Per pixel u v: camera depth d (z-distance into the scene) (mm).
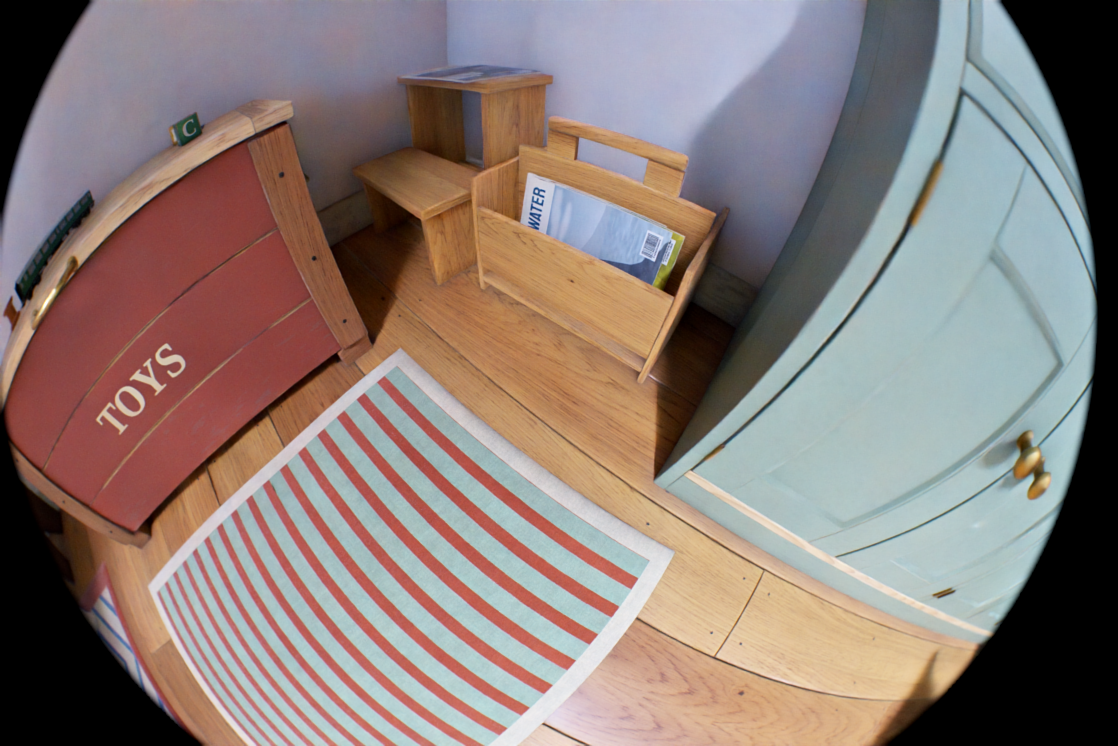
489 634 308
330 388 554
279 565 314
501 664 277
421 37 701
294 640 232
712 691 224
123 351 194
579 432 536
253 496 379
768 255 580
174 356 276
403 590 337
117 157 224
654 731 186
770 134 451
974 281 87
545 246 548
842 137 286
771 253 573
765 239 568
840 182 242
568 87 656
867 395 178
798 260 333
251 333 386
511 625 320
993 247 65
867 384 176
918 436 153
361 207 870
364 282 753
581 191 581
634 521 434
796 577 335
